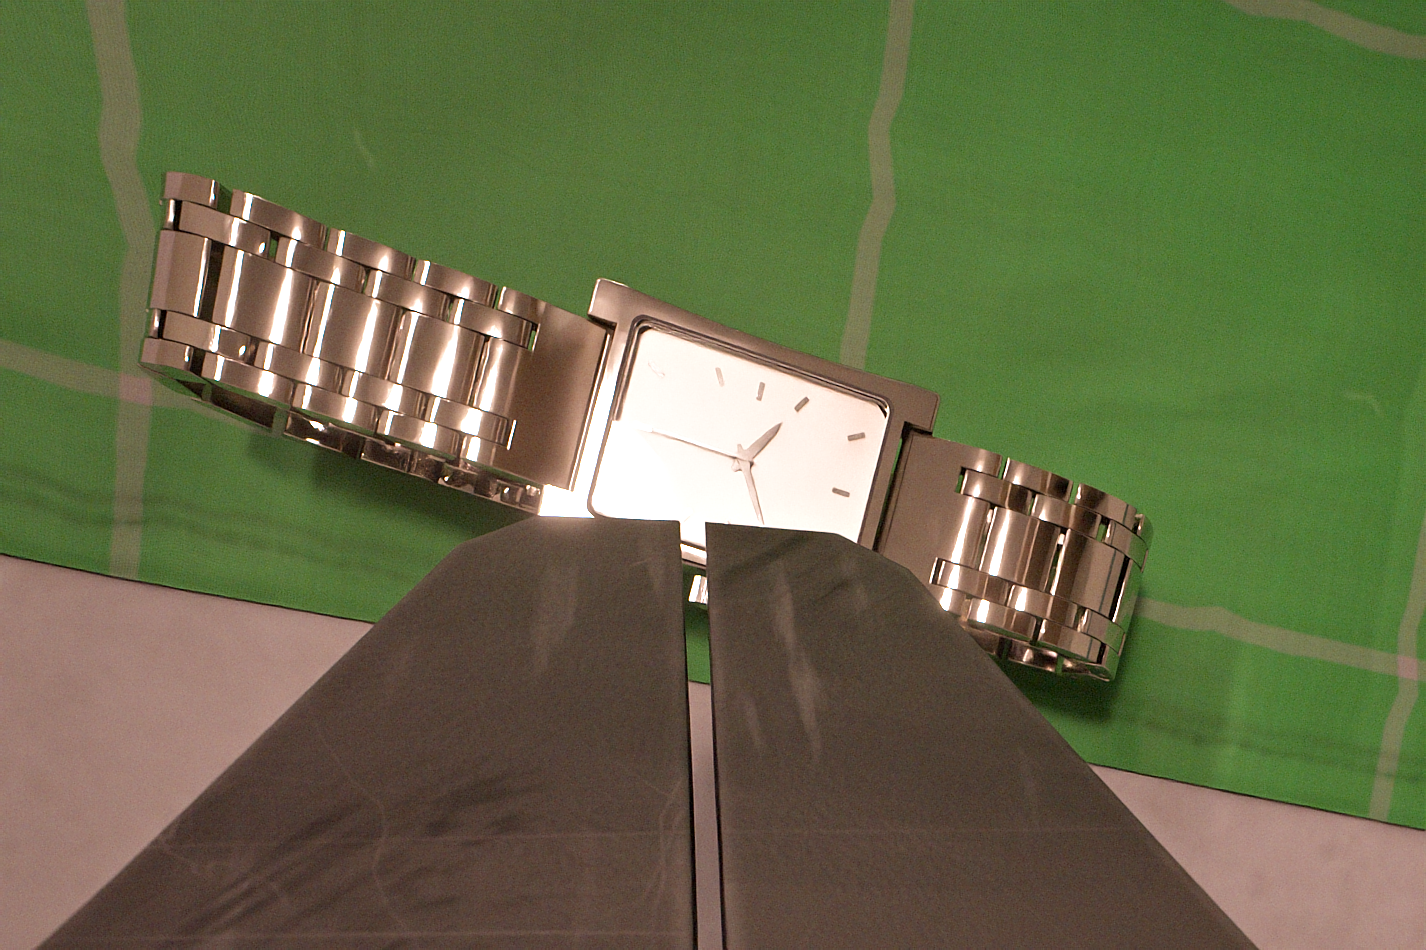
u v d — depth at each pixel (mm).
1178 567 150
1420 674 157
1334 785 157
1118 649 133
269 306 111
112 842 134
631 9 134
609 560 90
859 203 140
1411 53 149
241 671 135
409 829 68
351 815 68
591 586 88
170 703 134
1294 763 155
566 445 118
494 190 133
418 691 77
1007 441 145
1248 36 146
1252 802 156
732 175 137
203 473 131
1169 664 151
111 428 130
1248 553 152
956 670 89
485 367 115
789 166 138
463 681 78
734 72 136
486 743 74
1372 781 157
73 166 128
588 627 84
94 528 130
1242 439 150
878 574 96
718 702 81
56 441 129
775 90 137
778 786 76
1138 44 144
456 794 71
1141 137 145
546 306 115
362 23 130
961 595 124
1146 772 152
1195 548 151
